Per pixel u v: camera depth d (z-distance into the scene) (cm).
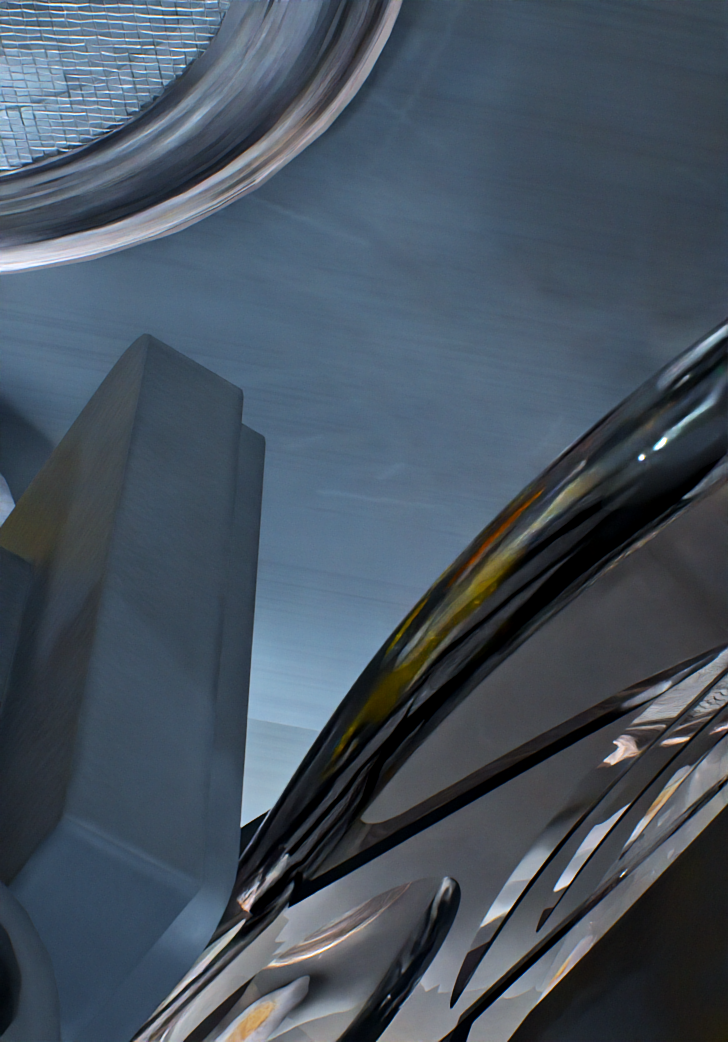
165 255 26.6
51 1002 6.7
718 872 11.5
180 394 10.0
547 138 24.1
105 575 8.3
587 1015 11.8
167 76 23.0
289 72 22.2
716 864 11.5
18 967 6.7
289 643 33.7
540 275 26.0
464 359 27.5
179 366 10.2
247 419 29.1
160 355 10.2
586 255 25.6
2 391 29.4
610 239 25.3
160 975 7.5
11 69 24.4
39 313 27.9
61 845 7.1
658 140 23.9
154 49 22.4
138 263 26.8
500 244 25.6
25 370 28.9
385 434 29.0
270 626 33.4
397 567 31.5
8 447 30.5
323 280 26.6
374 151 24.7
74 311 27.8
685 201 24.6
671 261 25.4
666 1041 11.0
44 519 10.1
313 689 34.7
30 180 24.2
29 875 7.1
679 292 25.9
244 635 8.9
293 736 34.9
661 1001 11.3
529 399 27.9
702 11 22.2
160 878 7.1
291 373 28.2
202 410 10.0
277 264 26.5
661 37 22.6
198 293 27.1
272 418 29.0
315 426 29.1
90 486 9.6
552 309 26.5
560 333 26.8
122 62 22.7
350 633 33.2
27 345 28.5
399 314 26.9
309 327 27.4
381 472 29.7
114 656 7.9
